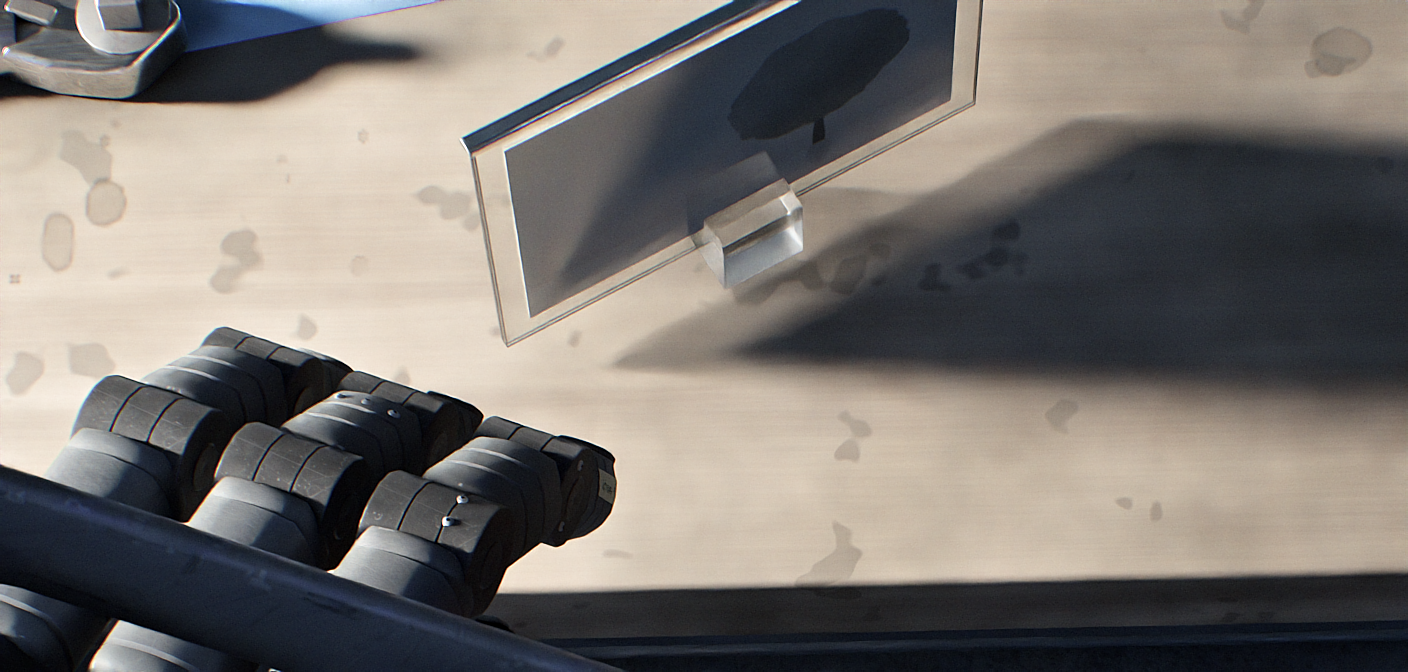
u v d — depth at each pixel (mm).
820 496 1136
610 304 1161
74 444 845
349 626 375
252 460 843
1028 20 1201
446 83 1191
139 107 1187
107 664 804
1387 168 1181
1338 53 1198
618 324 1158
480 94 1189
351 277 1164
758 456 1141
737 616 1145
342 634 377
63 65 1170
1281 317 1161
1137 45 1198
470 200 1175
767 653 1306
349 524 855
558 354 1154
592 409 1147
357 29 1198
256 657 383
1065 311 1161
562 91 1036
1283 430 1146
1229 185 1179
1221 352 1156
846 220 1173
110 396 853
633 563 1127
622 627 1150
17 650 809
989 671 1305
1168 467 1140
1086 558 1128
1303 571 1128
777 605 1137
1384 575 1129
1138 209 1175
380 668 384
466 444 923
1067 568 1127
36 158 1179
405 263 1166
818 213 1174
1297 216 1174
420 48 1196
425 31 1198
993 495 1136
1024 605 1143
